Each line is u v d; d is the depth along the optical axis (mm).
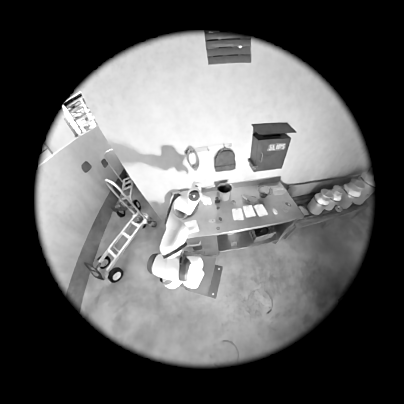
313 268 1382
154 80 639
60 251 1314
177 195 760
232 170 1294
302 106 804
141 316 1286
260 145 947
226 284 1486
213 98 771
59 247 1314
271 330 1030
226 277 1548
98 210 2275
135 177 1230
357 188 1168
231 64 605
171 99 749
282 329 1009
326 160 1252
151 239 2095
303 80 649
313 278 1299
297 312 1091
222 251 1654
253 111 852
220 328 1141
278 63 583
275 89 721
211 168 1252
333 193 1326
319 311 1021
